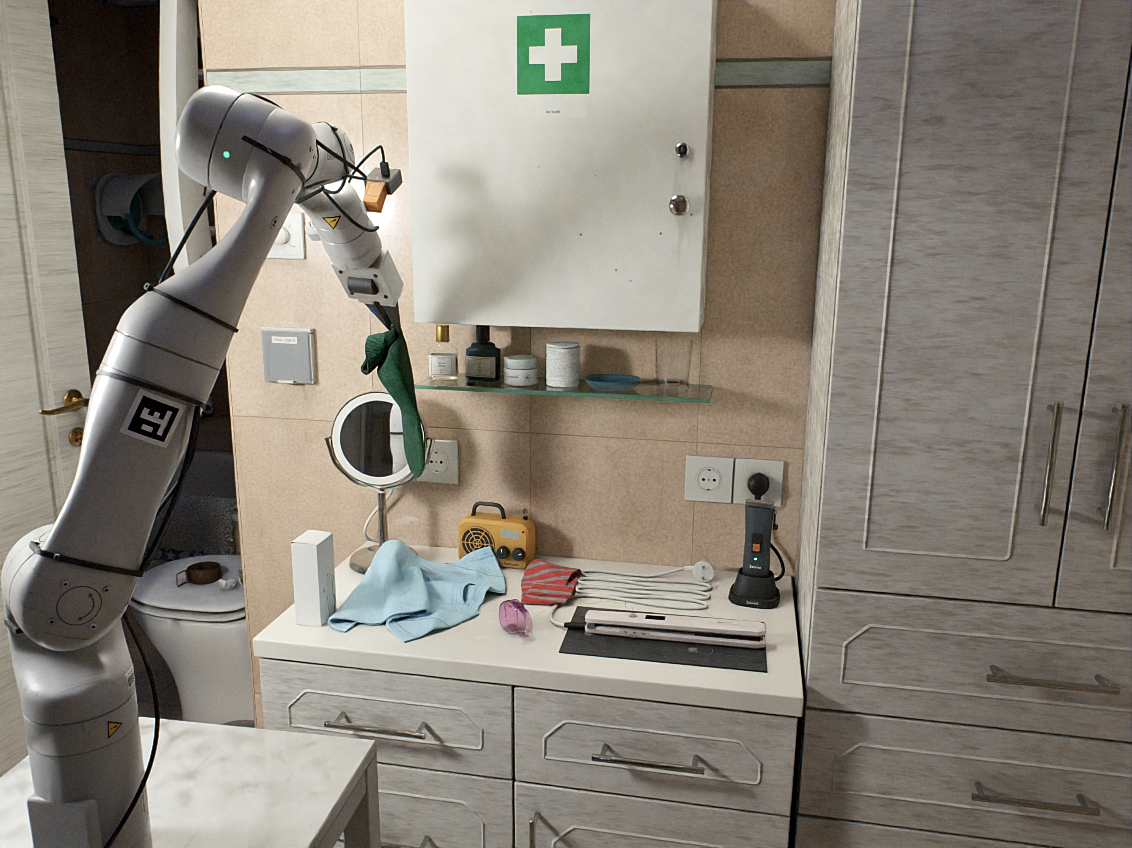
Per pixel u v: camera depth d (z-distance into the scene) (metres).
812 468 1.362
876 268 1.127
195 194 1.762
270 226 0.815
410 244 1.632
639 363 1.600
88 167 3.624
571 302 1.427
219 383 4.085
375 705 1.365
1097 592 1.163
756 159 1.487
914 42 1.063
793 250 1.507
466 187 1.419
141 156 3.913
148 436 0.780
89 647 0.839
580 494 1.676
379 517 1.644
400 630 1.397
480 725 1.338
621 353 1.602
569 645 1.359
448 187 1.424
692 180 1.351
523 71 1.362
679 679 1.271
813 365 1.457
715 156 1.498
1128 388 1.102
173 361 0.780
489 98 1.381
